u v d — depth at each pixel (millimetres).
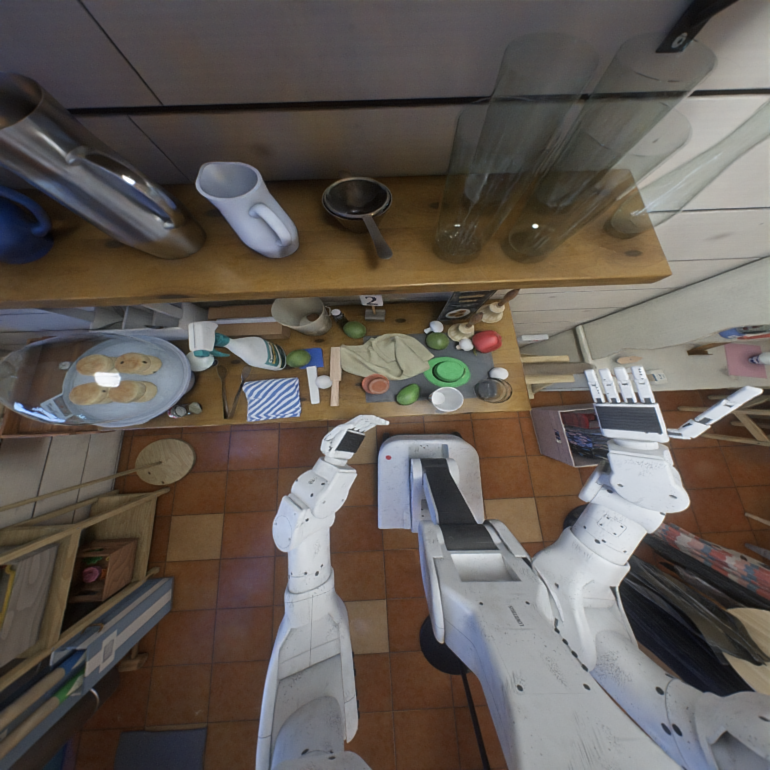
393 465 1056
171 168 267
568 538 404
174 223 201
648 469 329
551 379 1006
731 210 376
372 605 1243
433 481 781
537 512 1349
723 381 968
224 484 1379
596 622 342
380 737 1122
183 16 162
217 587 1261
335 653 347
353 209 258
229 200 179
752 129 253
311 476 456
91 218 193
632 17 172
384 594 1255
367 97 211
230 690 1161
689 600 720
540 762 183
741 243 466
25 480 1052
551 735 198
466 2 162
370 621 1227
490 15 168
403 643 1206
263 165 268
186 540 1311
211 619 1227
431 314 670
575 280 255
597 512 390
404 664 1186
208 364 628
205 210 271
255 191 182
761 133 258
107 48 175
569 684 236
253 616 1231
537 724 206
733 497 1369
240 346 466
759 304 532
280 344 648
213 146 246
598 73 202
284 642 346
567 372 934
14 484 1021
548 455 1348
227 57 183
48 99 142
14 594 822
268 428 1454
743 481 1389
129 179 159
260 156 258
